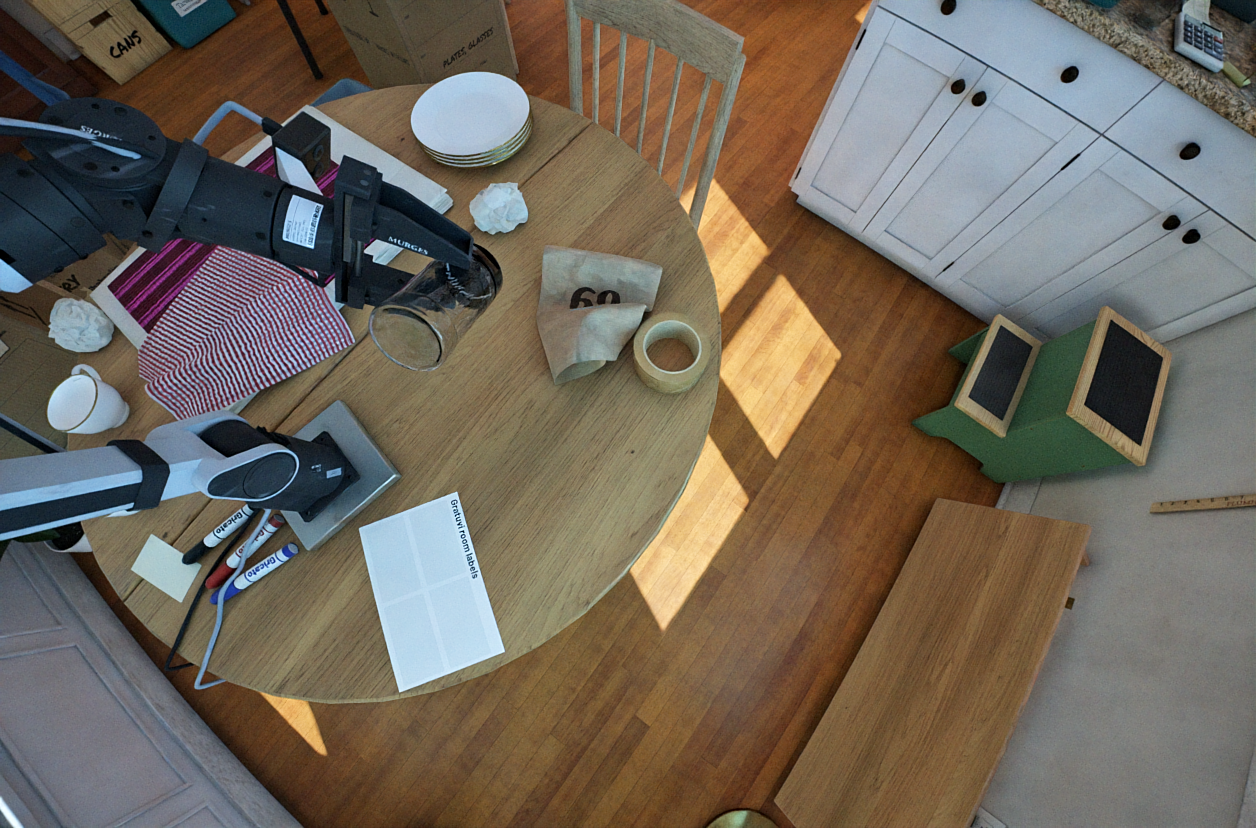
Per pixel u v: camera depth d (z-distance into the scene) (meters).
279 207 0.253
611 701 1.125
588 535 0.522
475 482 0.533
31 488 0.228
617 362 0.589
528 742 1.085
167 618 0.464
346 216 0.263
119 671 0.983
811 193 1.481
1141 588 0.794
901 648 1.074
